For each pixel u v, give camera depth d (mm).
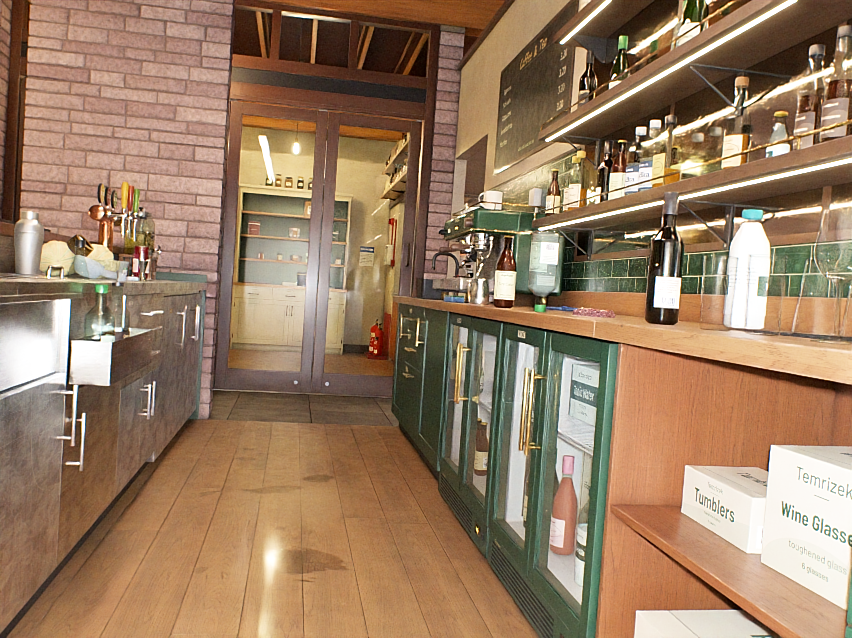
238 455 3962
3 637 1838
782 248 1995
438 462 3468
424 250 6405
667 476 1688
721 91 2334
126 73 4722
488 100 5335
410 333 4490
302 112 6206
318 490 3393
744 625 1561
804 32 1896
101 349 2023
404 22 6286
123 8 4690
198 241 4836
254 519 2917
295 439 4470
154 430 3363
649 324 1602
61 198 4692
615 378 1687
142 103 4742
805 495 1243
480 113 5555
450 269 6406
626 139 3001
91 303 2200
